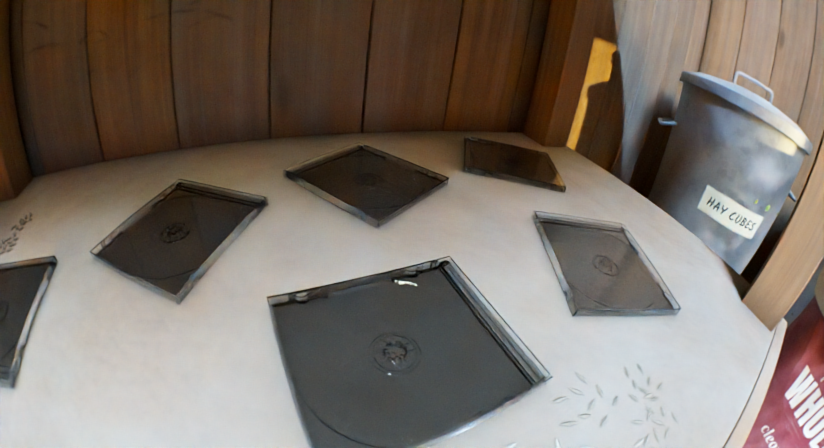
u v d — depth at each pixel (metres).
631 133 0.786
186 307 0.190
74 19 0.221
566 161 0.525
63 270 0.177
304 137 0.467
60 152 0.300
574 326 0.222
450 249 0.287
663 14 0.596
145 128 0.363
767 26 0.466
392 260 0.266
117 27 0.268
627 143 0.802
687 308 0.241
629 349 0.202
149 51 0.311
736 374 0.167
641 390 0.170
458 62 0.503
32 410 0.075
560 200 0.396
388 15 0.422
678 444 0.129
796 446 0.122
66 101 0.273
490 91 0.555
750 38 0.546
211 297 0.203
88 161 0.335
